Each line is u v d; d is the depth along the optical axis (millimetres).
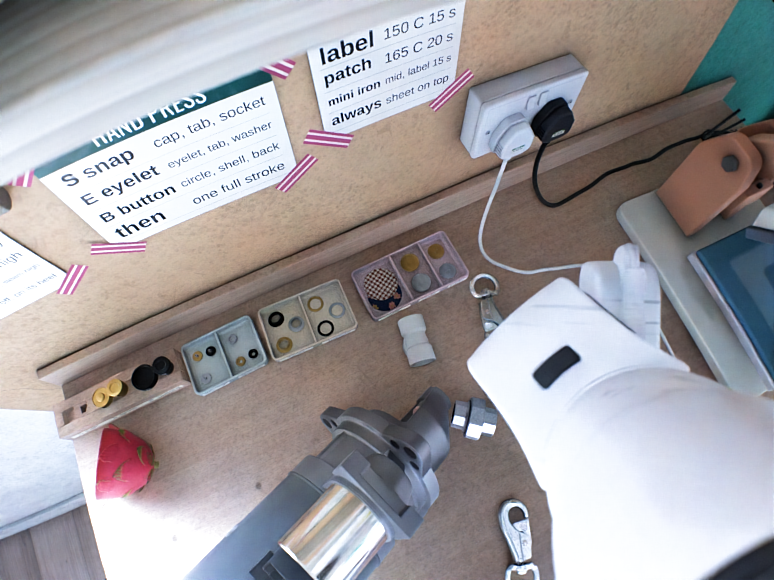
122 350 593
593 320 181
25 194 328
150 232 437
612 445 106
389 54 375
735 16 532
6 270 382
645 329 220
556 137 514
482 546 508
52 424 734
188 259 510
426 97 445
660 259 598
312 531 310
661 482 77
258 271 595
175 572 509
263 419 573
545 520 515
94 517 534
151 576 507
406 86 419
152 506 538
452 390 576
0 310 424
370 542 316
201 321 624
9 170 103
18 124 94
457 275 631
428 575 499
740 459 68
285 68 342
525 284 626
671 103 677
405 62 391
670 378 145
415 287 625
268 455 557
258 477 548
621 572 70
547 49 457
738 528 56
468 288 627
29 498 1073
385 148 493
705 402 98
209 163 395
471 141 511
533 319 194
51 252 397
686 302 574
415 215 630
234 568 348
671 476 76
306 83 368
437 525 519
